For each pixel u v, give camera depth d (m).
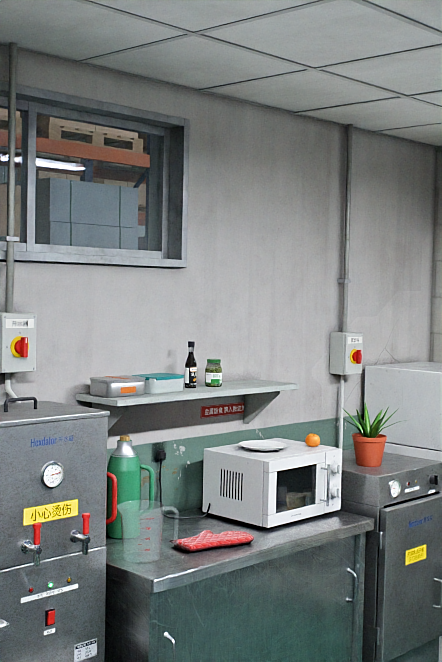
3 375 3.206
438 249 5.130
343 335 4.461
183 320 3.809
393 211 4.860
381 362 4.843
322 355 4.482
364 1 2.586
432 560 4.101
